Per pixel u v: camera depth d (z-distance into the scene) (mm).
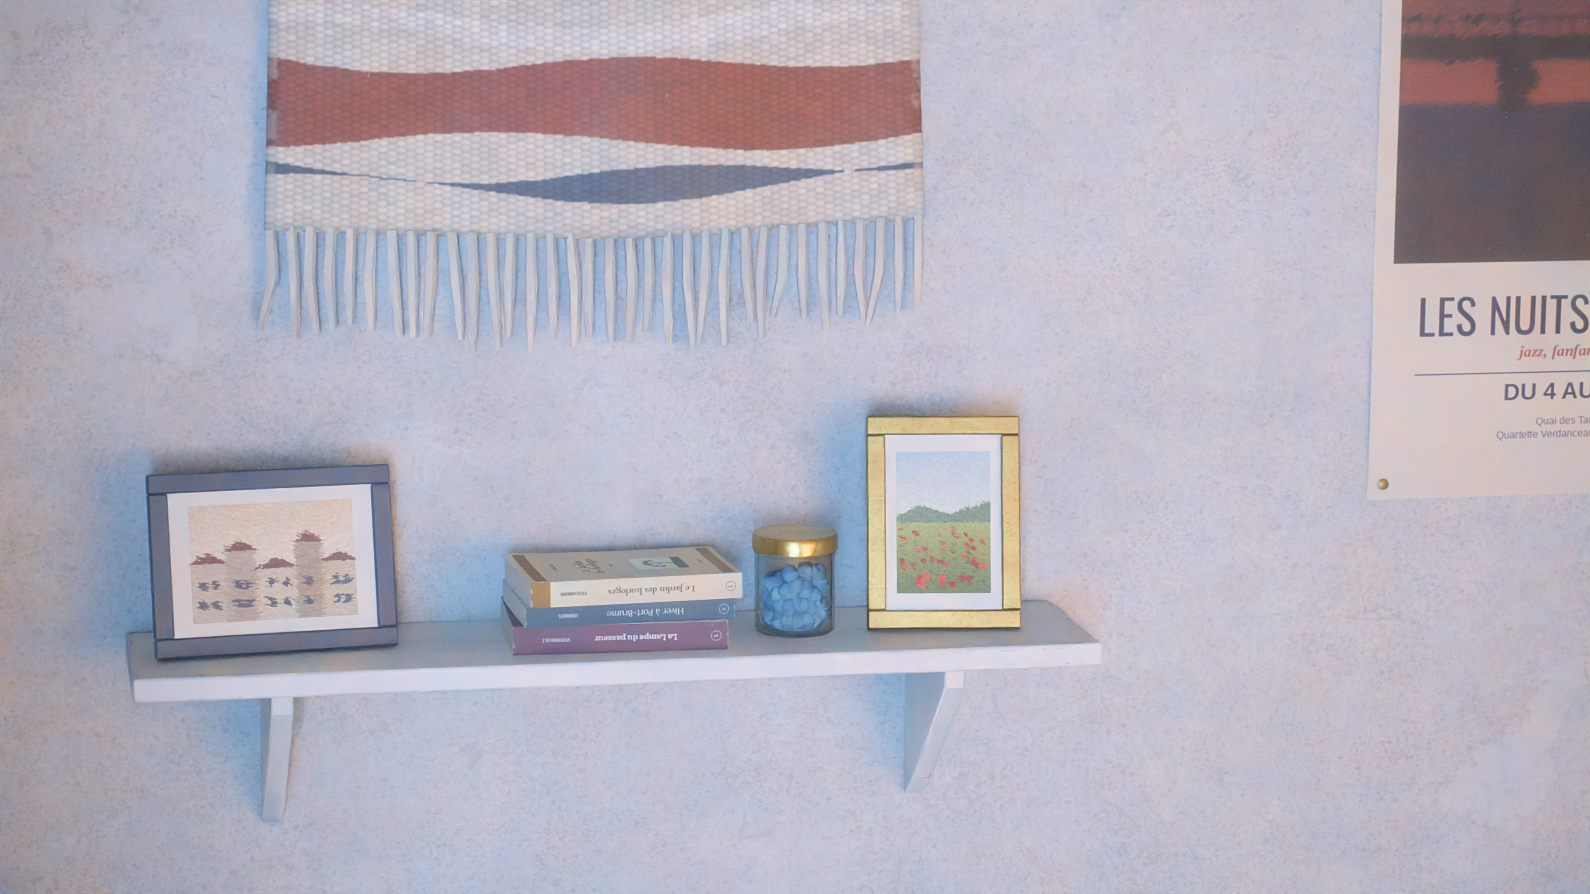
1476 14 3508
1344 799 3614
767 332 3438
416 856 3456
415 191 3343
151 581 3267
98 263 3317
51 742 3377
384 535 3319
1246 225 3505
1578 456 3599
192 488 3274
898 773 3528
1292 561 3566
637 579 3300
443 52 3326
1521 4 3514
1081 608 3535
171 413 3350
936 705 3394
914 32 3397
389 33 3313
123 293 3326
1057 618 3447
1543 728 3640
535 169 3354
